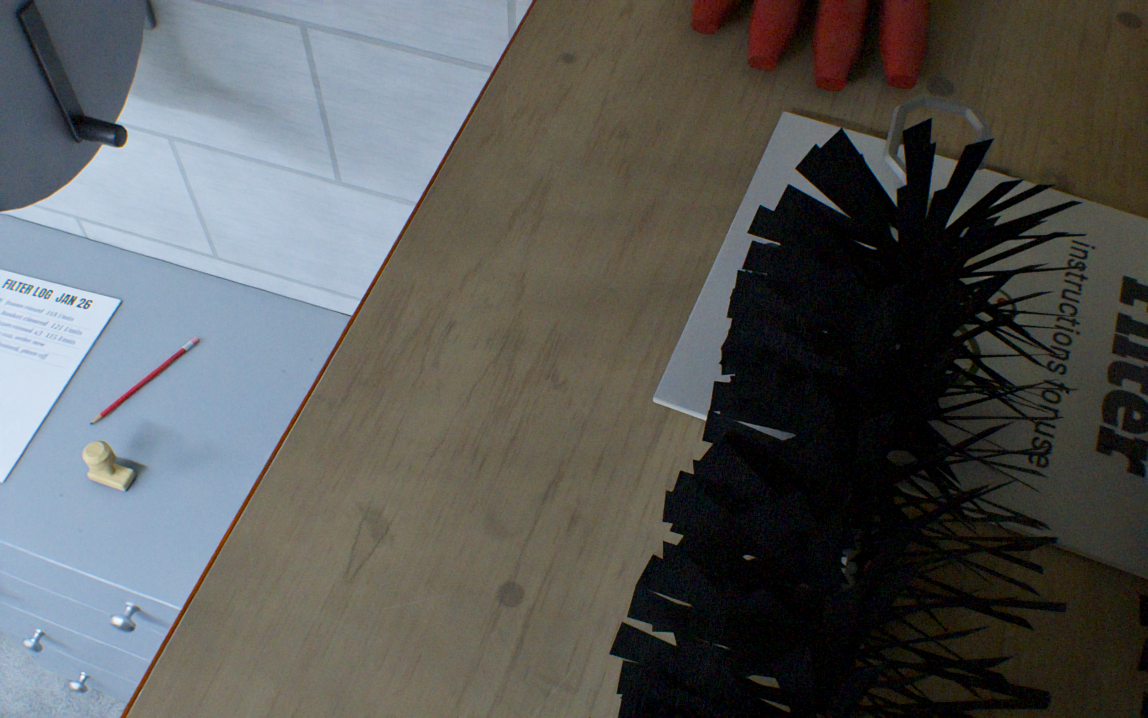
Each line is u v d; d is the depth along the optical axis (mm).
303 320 1475
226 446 1361
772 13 439
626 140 421
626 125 426
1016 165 414
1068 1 473
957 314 271
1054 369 356
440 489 333
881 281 310
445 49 1036
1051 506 327
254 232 1402
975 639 306
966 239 274
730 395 305
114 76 1043
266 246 1419
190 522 1301
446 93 1082
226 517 1305
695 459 339
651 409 350
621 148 418
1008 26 462
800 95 436
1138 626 308
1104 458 337
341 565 318
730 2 448
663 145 419
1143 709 263
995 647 305
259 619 309
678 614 261
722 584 261
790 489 269
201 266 1517
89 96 1016
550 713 294
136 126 1306
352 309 1472
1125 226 393
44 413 1383
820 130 420
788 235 290
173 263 1537
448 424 346
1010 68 446
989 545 323
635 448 341
